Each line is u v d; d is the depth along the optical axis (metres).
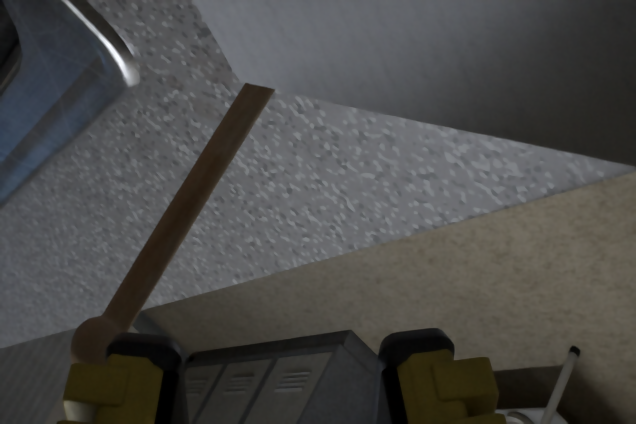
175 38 0.338
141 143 0.415
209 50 0.332
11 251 0.659
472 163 0.295
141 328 4.074
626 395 2.394
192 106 0.367
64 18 0.366
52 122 0.443
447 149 0.297
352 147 0.326
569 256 2.107
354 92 0.100
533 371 2.574
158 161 0.418
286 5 0.096
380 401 0.183
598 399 2.488
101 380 0.174
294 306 3.141
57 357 3.810
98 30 0.357
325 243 0.387
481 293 2.431
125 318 0.220
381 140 0.314
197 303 3.629
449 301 2.552
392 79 0.095
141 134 0.409
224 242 0.441
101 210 0.500
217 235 0.440
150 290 0.224
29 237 0.609
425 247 2.421
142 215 0.473
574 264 2.118
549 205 2.017
